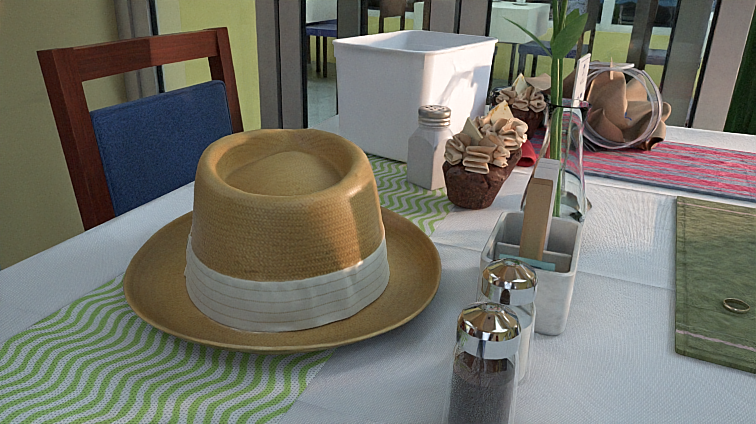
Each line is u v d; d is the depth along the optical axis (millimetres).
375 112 809
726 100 1074
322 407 369
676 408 378
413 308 461
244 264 419
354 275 446
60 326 440
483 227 631
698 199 716
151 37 1024
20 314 454
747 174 811
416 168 731
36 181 1406
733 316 473
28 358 404
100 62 921
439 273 496
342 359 414
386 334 443
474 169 645
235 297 427
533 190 436
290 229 412
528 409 361
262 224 409
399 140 802
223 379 390
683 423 365
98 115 914
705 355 424
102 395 373
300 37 1369
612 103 889
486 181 650
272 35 1388
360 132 836
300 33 1366
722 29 1039
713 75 1068
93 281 504
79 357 407
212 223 425
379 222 481
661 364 420
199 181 441
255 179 446
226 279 427
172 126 1057
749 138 981
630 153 888
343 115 843
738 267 553
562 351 426
